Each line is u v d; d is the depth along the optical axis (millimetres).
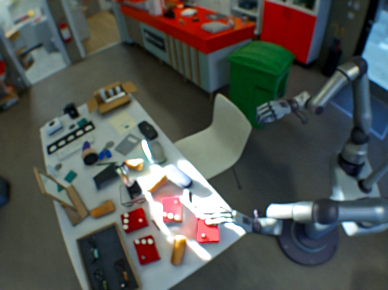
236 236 909
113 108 1548
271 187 1856
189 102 2713
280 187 1846
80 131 1434
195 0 4234
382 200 624
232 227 939
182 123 2473
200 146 1657
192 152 1622
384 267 1197
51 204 1865
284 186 1848
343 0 2235
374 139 2086
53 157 1295
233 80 2059
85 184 1143
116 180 1152
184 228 954
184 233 938
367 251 1331
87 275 803
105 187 1125
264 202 1768
